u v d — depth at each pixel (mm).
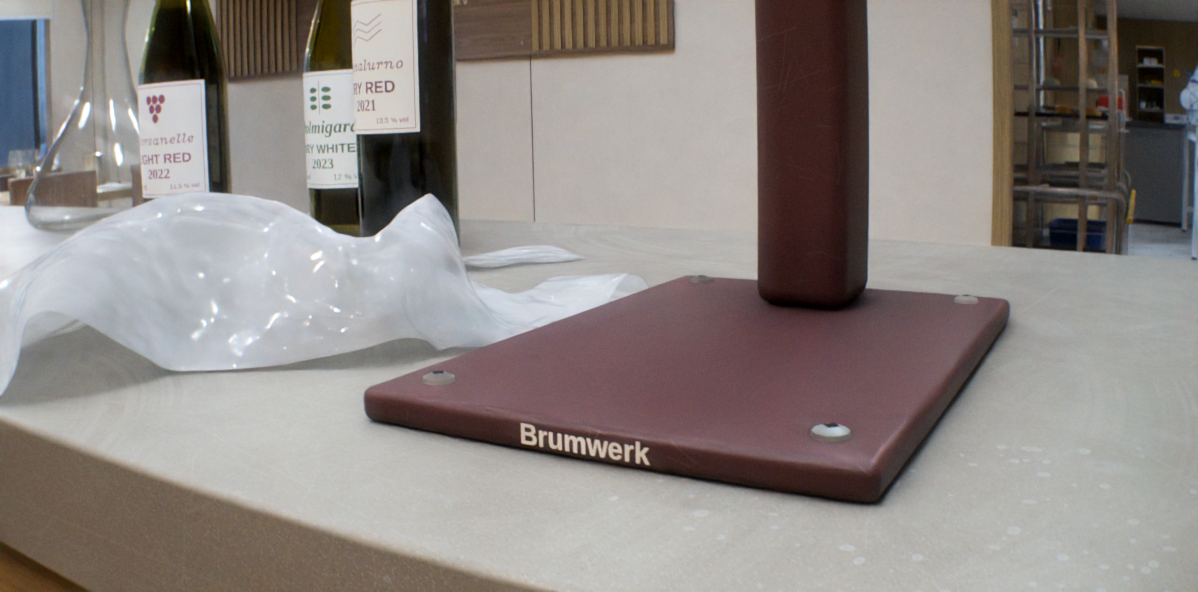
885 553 240
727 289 523
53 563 357
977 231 3922
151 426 351
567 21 4672
